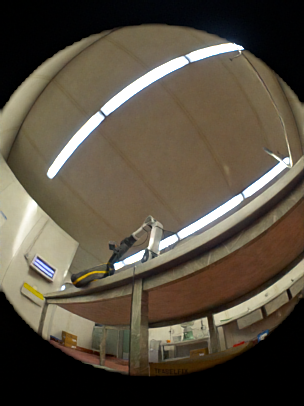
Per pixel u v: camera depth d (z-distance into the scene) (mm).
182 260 410
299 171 263
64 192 2598
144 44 1250
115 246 950
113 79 1618
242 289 611
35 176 2377
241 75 1451
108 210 2822
